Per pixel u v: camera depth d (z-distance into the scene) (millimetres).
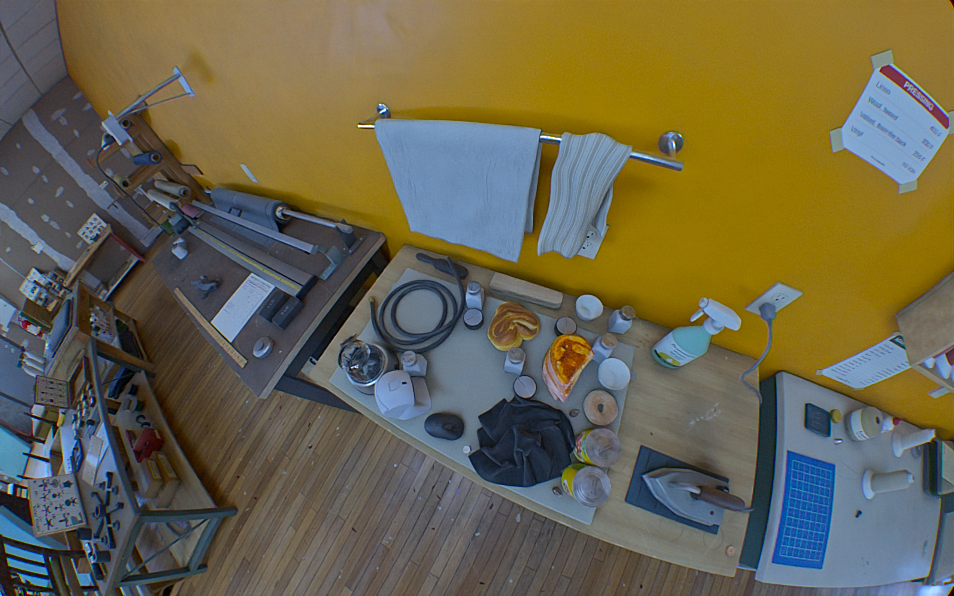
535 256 717
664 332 673
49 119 1196
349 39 405
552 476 513
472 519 1115
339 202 968
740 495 415
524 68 349
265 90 602
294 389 872
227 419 1525
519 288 774
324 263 966
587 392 603
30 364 812
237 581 939
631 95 311
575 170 371
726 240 399
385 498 1207
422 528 1113
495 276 810
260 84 587
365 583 972
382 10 340
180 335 2030
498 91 399
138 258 2876
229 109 742
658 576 822
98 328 1541
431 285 846
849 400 422
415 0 312
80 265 2044
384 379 545
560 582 901
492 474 521
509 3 277
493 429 562
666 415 558
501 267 838
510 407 603
